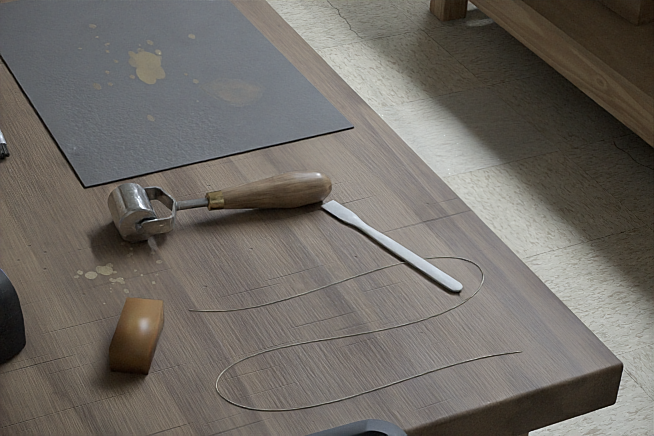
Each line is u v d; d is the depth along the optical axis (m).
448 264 1.044
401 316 0.988
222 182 1.126
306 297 1.002
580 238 2.628
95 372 0.924
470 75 3.161
